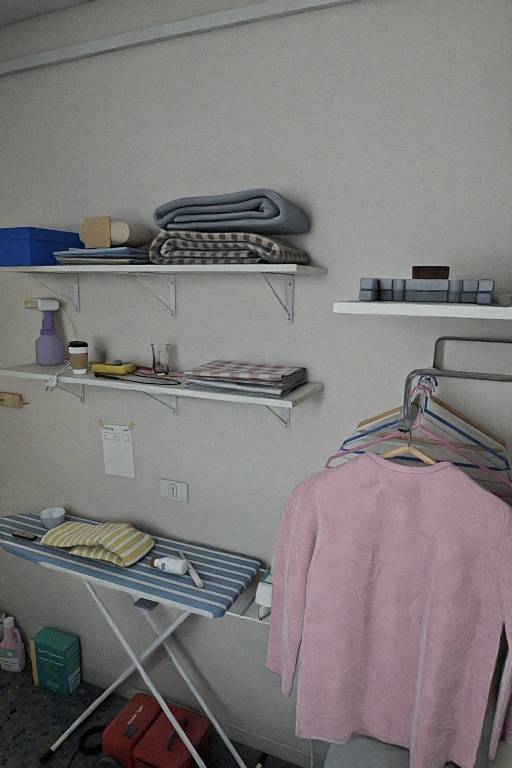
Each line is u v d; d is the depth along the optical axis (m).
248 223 1.362
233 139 1.617
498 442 1.353
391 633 1.039
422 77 1.373
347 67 1.444
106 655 2.268
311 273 1.476
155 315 1.848
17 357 2.162
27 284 2.069
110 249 1.537
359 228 1.511
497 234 1.369
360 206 1.499
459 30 1.318
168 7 1.625
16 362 2.170
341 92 1.463
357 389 1.599
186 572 1.691
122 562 1.706
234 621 1.948
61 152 1.890
